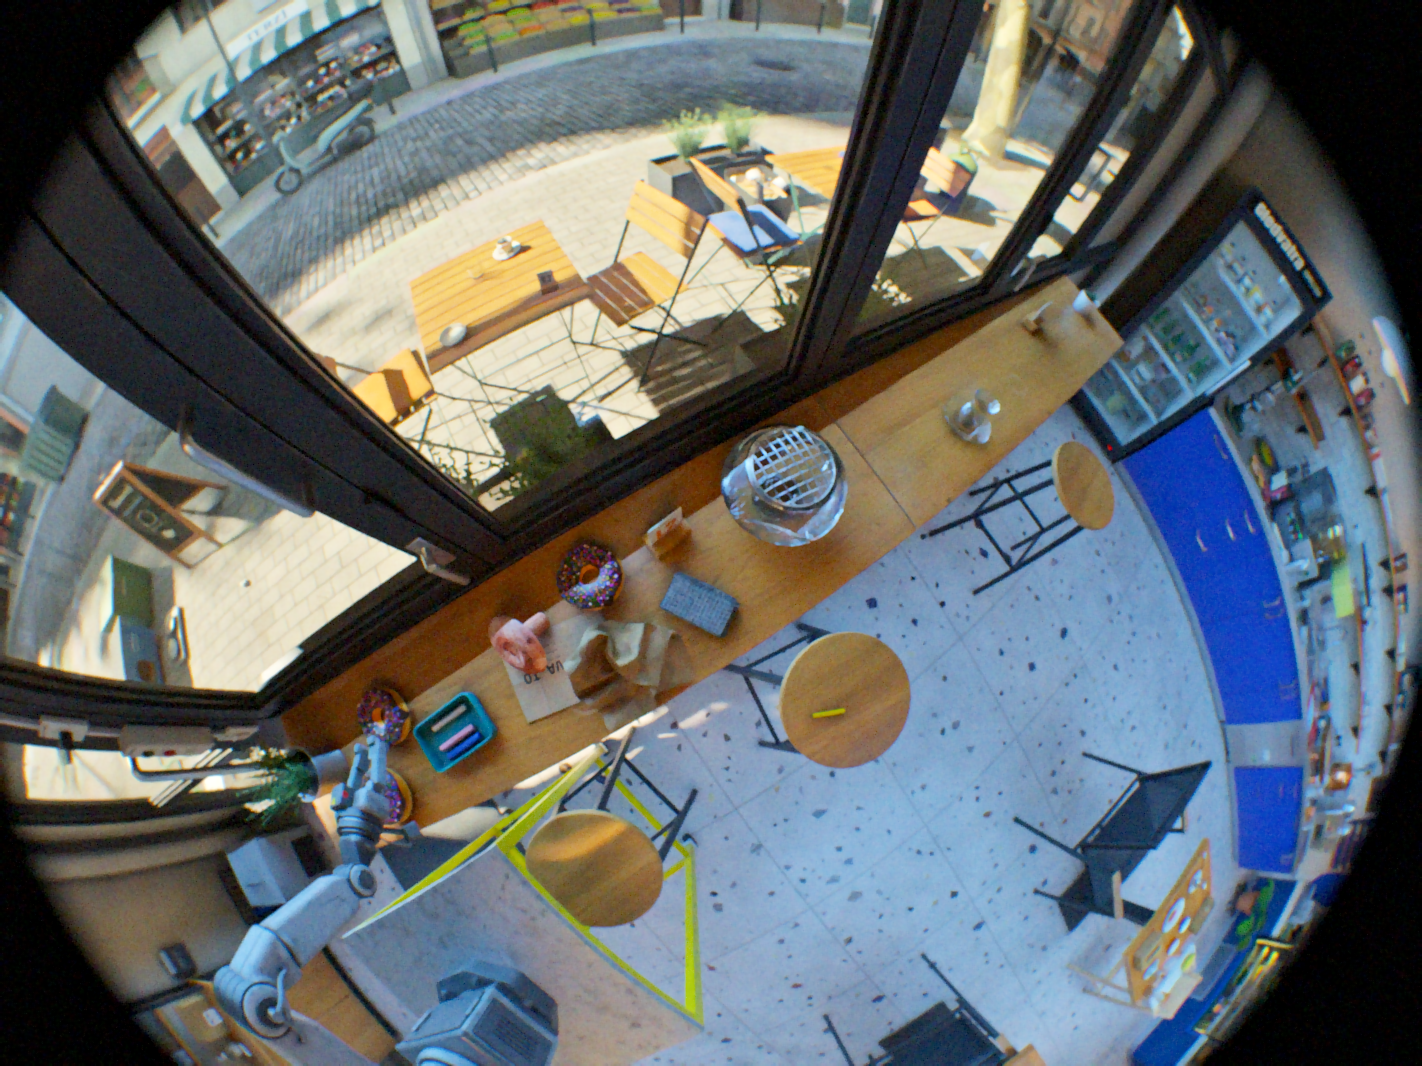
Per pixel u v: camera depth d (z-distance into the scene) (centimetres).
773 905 135.4
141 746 24.5
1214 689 147.6
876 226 42.1
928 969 118.9
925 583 175.2
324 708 59.7
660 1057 105.4
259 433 21.7
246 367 17.4
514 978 44.8
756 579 68.2
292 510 25.4
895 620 170.6
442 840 139.4
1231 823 110.2
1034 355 84.9
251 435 21.2
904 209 40.4
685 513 71.2
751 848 143.7
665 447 66.8
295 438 24.6
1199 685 152.6
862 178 34.2
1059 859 131.7
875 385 79.4
